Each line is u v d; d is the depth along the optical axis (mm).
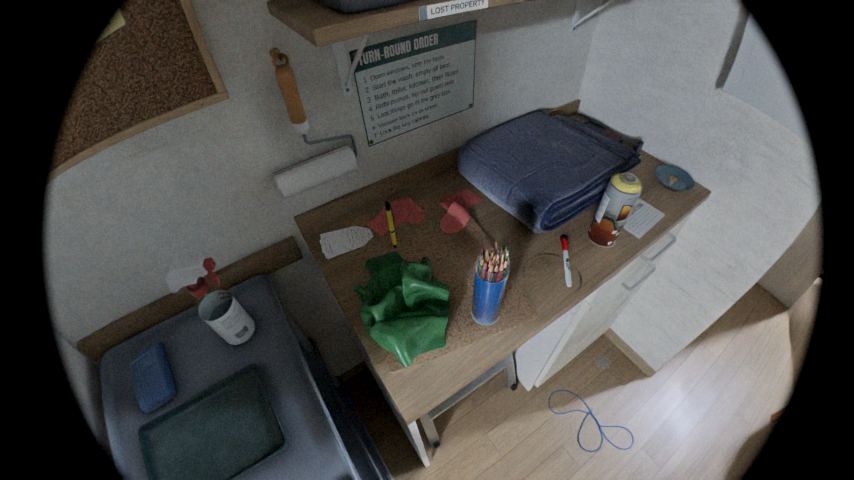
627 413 1264
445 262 716
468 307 642
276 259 788
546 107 1028
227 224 680
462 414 1302
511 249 739
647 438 1194
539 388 1355
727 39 648
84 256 534
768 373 1295
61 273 517
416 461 1196
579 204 768
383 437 1255
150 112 471
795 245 1353
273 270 803
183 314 700
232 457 527
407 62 680
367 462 808
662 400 1283
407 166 863
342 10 374
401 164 847
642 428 1220
